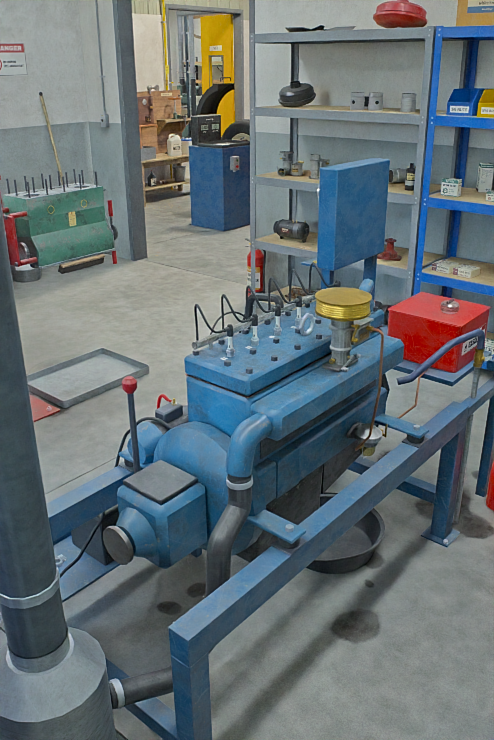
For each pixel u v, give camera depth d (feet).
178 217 26.328
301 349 6.002
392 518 8.785
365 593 7.534
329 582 7.704
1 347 3.600
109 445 10.539
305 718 6.070
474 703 6.184
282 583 5.412
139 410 11.604
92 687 4.573
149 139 29.599
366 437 6.497
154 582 7.725
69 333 14.975
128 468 6.560
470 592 7.522
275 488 6.032
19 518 3.995
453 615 7.207
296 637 6.957
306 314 6.234
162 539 5.370
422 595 7.492
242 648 6.829
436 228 13.907
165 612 7.294
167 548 5.409
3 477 3.859
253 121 14.149
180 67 43.369
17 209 10.763
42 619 4.327
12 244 10.533
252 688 6.379
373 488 6.287
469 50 12.224
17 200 10.684
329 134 14.834
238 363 5.732
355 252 8.585
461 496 8.505
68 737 4.488
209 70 35.446
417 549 8.213
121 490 5.551
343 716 6.084
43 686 4.425
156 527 5.319
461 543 8.304
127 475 6.495
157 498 5.312
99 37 18.396
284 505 6.284
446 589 7.572
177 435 5.911
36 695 4.397
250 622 7.154
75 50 18.951
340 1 13.681
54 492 9.377
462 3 10.896
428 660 6.657
